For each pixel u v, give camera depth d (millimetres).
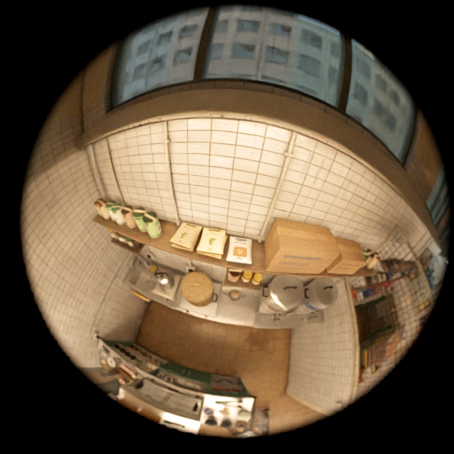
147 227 581
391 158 249
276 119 287
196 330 1433
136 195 652
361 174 371
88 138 302
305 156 404
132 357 534
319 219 579
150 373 415
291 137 358
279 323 1008
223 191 566
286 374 884
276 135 377
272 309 828
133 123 305
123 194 662
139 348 850
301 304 909
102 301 656
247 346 1320
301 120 271
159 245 611
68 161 277
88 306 451
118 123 291
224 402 298
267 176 489
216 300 1025
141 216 595
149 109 275
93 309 500
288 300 735
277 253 486
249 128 376
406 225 412
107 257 833
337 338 638
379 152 229
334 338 673
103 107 248
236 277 861
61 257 289
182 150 456
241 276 967
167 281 1049
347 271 554
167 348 1086
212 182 543
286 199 543
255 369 1007
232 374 931
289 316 1068
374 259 550
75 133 239
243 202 589
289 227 545
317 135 287
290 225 556
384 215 449
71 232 411
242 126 374
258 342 1375
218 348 1259
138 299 1305
